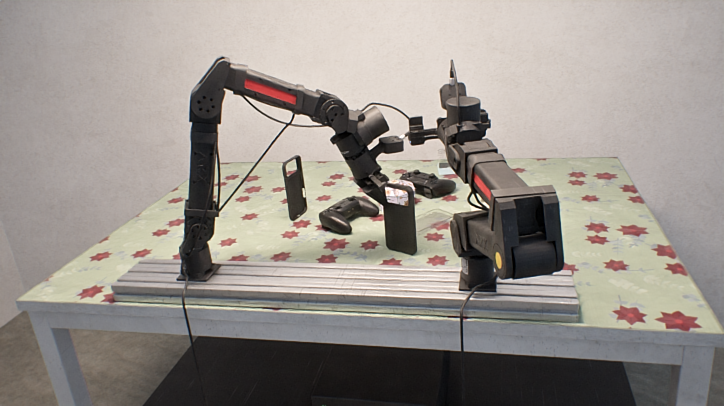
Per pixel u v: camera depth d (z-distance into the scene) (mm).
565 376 1687
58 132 2429
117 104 2329
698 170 2002
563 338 1039
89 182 2492
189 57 2197
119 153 2411
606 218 1424
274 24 2090
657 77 1917
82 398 1408
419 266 1190
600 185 1627
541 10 1907
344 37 2060
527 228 825
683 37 1860
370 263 1306
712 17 1824
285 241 1452
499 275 832
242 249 1429
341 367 1560
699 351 1003
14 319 2713
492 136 2091
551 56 1954
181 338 2448
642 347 1022
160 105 2294
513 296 1056
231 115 2253
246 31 2119
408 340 1120
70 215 2576
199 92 1081
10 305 2711
